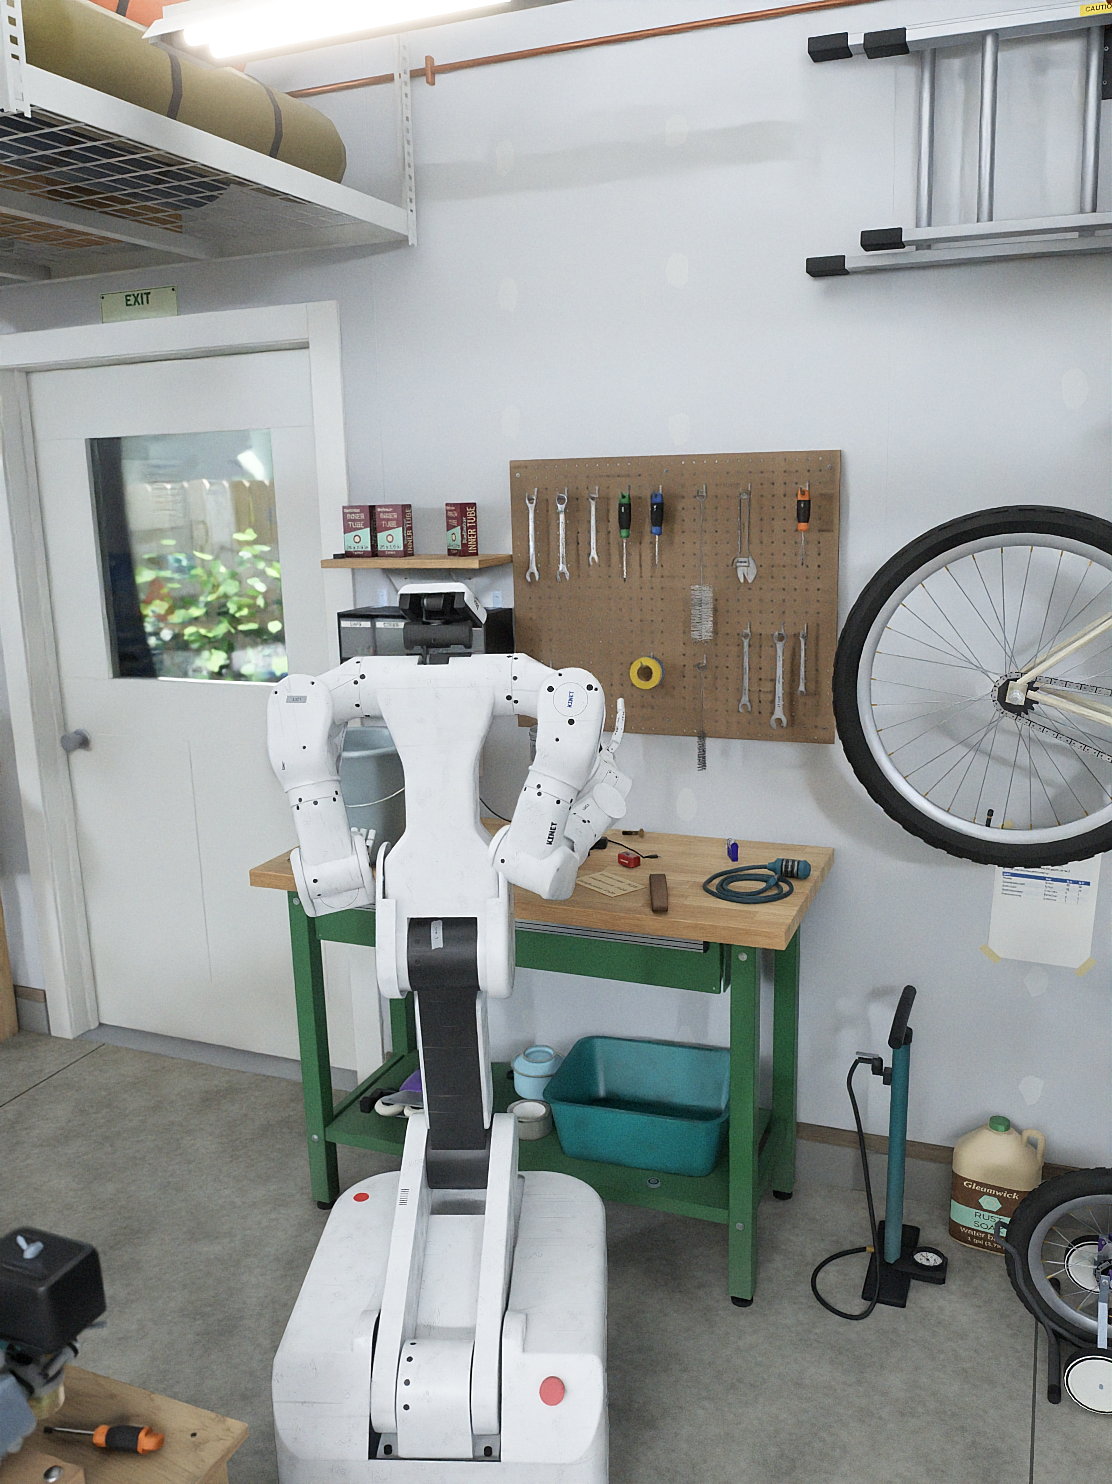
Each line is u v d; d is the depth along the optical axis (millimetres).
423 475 2948
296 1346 1865
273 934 3536
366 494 3017
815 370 2552
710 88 2513
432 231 2810
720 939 2284
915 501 2531
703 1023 2966
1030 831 2216
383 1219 2190
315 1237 2760
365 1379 1839
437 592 1965
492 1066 3097
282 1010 3588
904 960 2742
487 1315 1886
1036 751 2541
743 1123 2396
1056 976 2621
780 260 2533
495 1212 2023
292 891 2701
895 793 2286
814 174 2472
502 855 1961
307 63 2841
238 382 3203
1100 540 2058
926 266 2429
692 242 2593
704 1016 2961
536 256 2729
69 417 3438
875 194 2435
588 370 2738
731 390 2627
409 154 2732
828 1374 2289
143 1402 1479
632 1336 2410
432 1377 1814
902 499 2540
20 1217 2856
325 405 2994
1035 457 2426
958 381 2451
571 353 2745
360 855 1983
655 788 2887
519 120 2679
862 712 2282
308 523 3210
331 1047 3546
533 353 2779
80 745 3665
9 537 3471
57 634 3620
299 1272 2636
